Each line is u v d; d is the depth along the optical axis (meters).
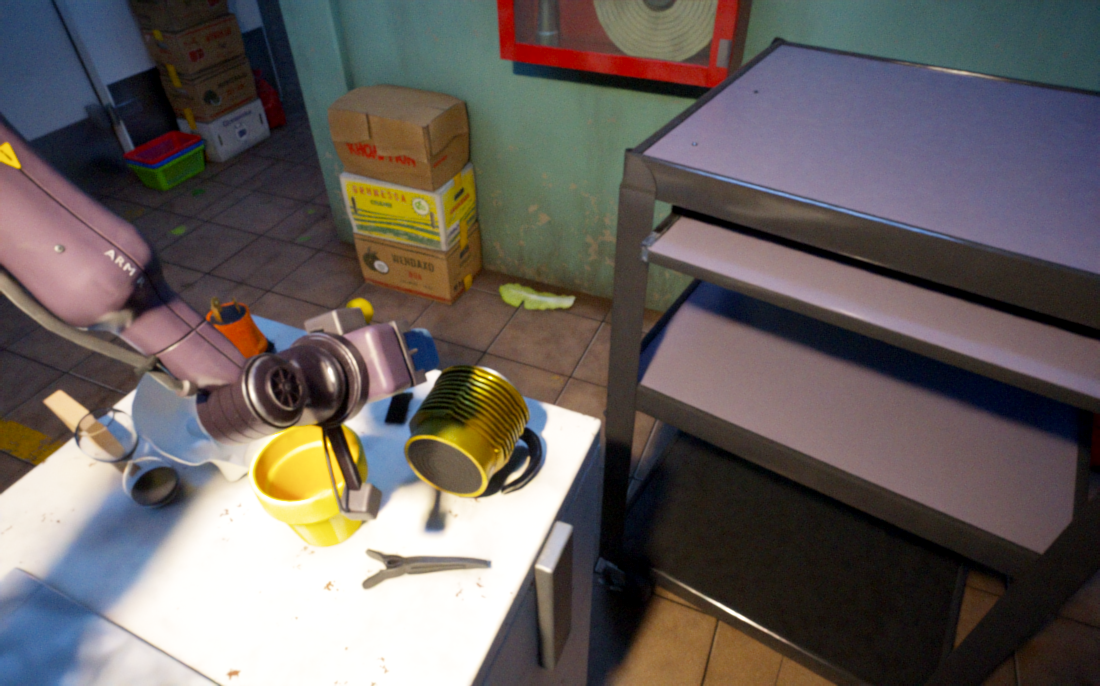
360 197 2.175
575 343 2.179
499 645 0.606
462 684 0.549
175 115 3.197
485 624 0.588
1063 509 0.881
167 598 0.607
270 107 3.744
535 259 2.383
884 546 1.379
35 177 0.306
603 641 1.431
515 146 2.123
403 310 2.318
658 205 2.053
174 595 0.609
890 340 0.716
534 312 2.305
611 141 1.982
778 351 1.125
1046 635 1.435
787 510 1.449
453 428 0.631
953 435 0.980
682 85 1.797
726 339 1.150
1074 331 0.701
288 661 0.563
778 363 1.103
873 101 0.956
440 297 2.329
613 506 1.281
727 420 1.007
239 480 0.709
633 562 1.365
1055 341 0.689
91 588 0.615
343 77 2.165
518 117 2.054
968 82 1.012
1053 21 1.409
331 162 2.413
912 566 1.344
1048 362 0.665
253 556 0.640
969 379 1.070
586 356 2.131
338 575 0.624
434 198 2.068
